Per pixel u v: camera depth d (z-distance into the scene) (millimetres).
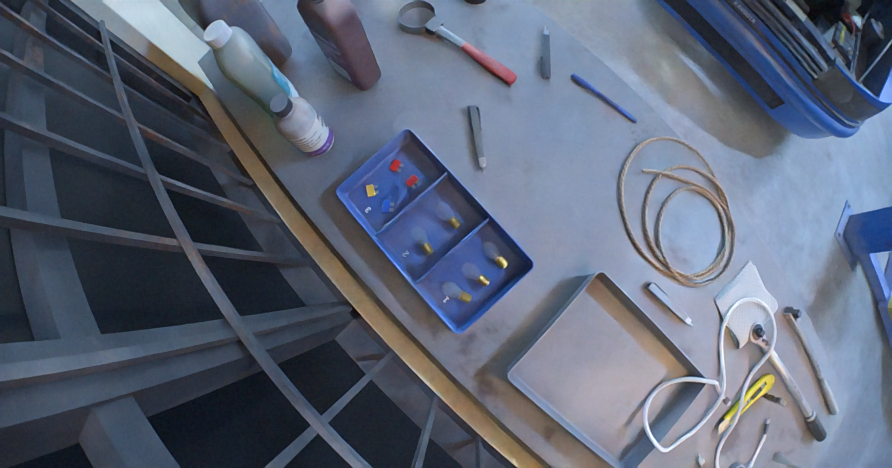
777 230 1395
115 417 105
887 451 1144
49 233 118
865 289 1337
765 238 1391
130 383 126
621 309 531
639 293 538
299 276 552
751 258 541
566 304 519
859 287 1341
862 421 1217
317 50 598
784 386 507
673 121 1464
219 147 583
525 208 556
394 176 560
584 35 1521
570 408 513
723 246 545
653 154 566
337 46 443
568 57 590
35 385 68
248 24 452
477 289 538
